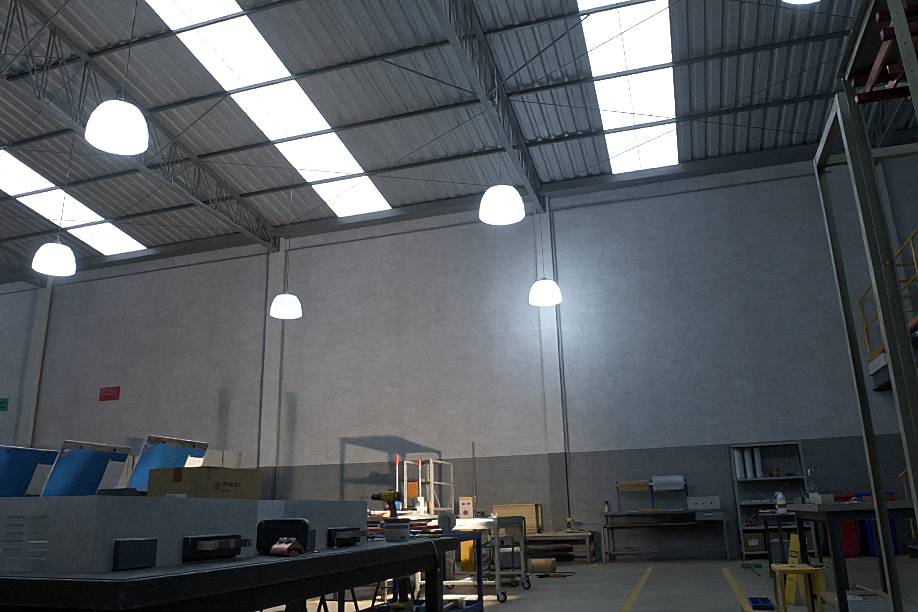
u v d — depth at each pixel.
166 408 15.691
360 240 15.286
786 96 11.589
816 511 4.312
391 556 2.021
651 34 10.396
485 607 6.640
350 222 15.122
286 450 14.519
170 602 1.231
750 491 11.717
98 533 1.200
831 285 12.163
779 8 9.920
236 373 15.367
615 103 11.878
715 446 12.067
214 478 3.139
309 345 14.994
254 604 1.468
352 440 14.133
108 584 1.064
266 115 12.311
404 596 2.923
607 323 13.191
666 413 12.454
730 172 13.221
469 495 13.136
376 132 12.657
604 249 13.580
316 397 14.625
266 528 1.689
